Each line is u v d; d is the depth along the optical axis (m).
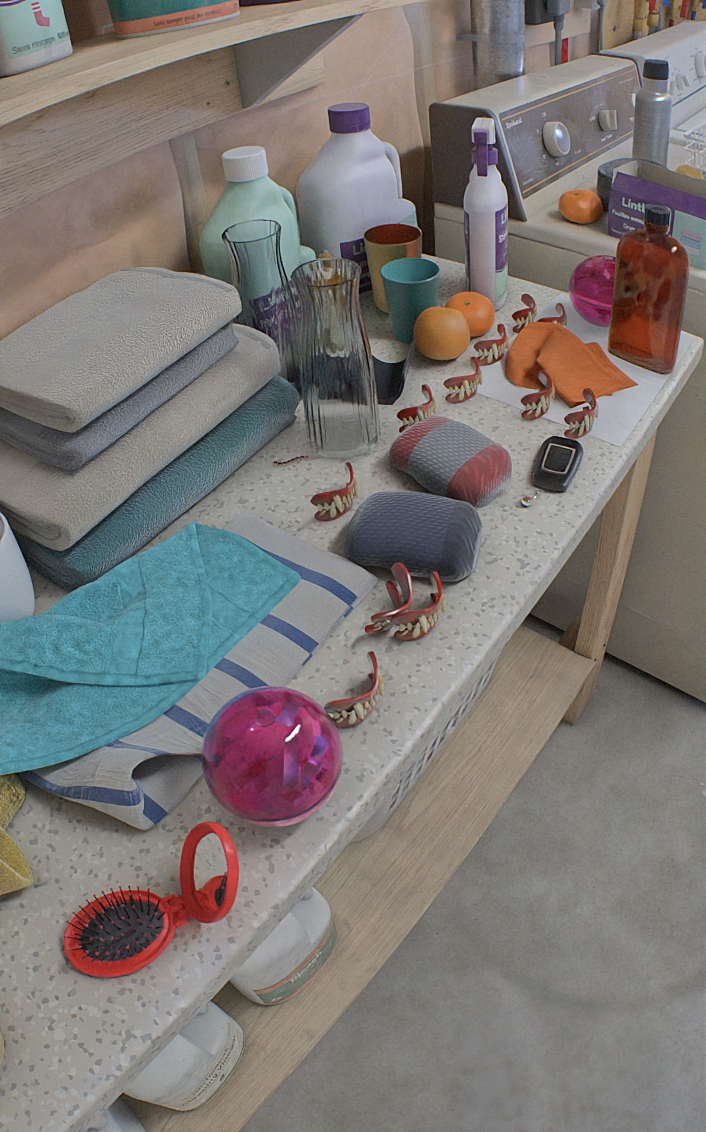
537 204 1.118
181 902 0.513
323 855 0.540
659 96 1.114
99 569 0.719
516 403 0.871
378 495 0.730
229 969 0.495
